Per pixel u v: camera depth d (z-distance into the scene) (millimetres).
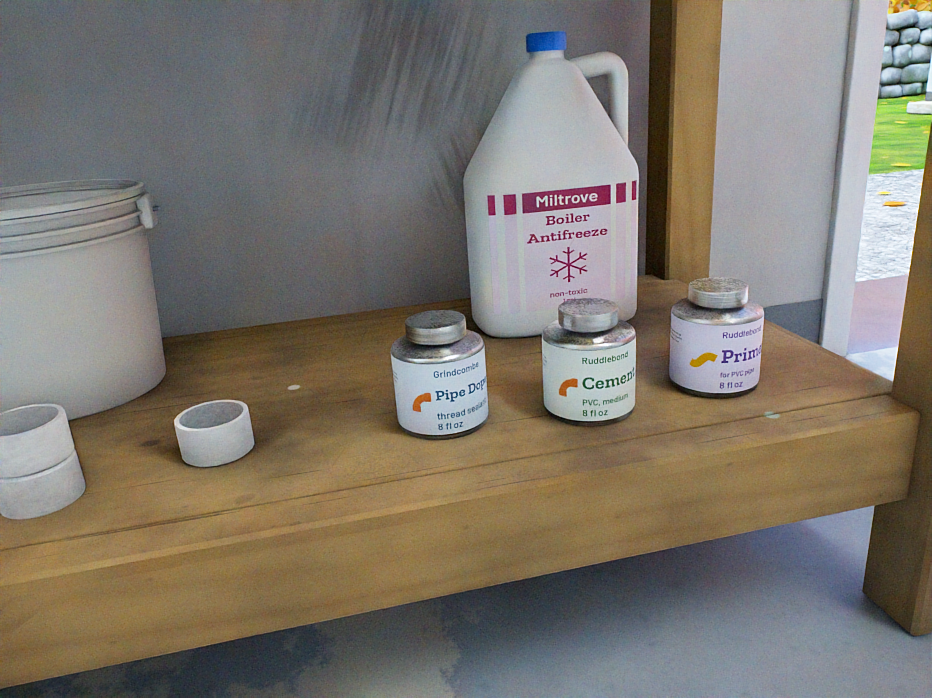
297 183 920
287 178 916
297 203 928
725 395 612
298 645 657
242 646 660
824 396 606
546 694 587
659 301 872
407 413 578
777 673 592
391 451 565
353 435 594
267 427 619
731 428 565
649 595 688
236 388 704
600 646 632
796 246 1117
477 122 947
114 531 486
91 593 459
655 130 927
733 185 1060
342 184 933
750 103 1025
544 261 754
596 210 749
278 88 880
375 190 945
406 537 499
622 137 774
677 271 955
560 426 586
